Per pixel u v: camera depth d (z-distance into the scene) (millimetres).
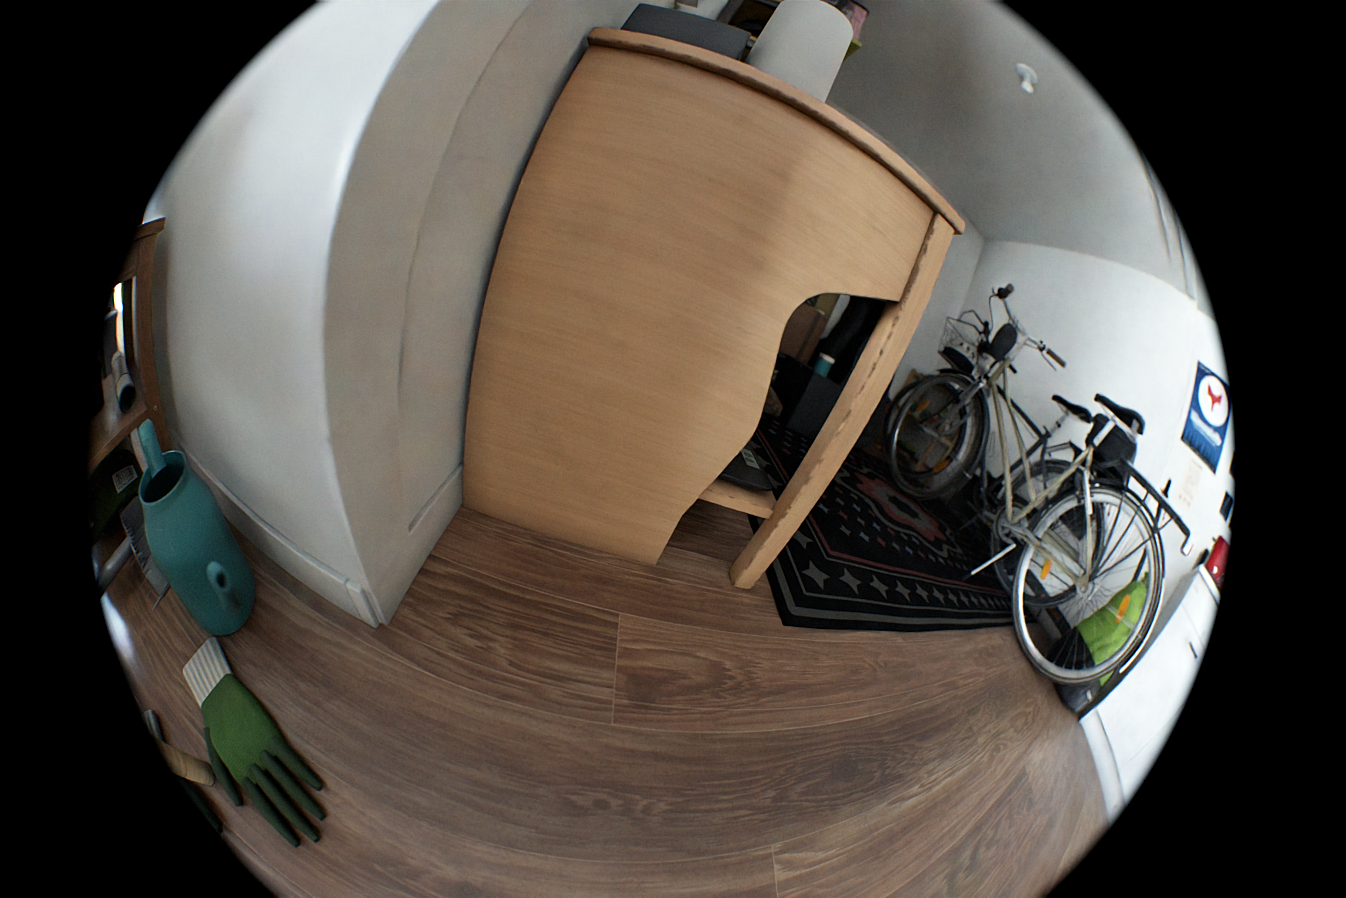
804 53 143
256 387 110
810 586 558
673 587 457
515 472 395
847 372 1601
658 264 281
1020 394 1358
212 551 93
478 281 274
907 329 296
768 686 358
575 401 351
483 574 353
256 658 113
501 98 129
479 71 82
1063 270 814
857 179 221
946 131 789
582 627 352
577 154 218
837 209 242
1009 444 1430
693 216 256
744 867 150
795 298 296
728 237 267
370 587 204
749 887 128
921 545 963
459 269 230
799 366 1474
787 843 175
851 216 245
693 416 362
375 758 134
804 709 337
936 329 2074
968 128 621
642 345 322
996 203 1036
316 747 102
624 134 209
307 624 183
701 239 268
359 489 175
